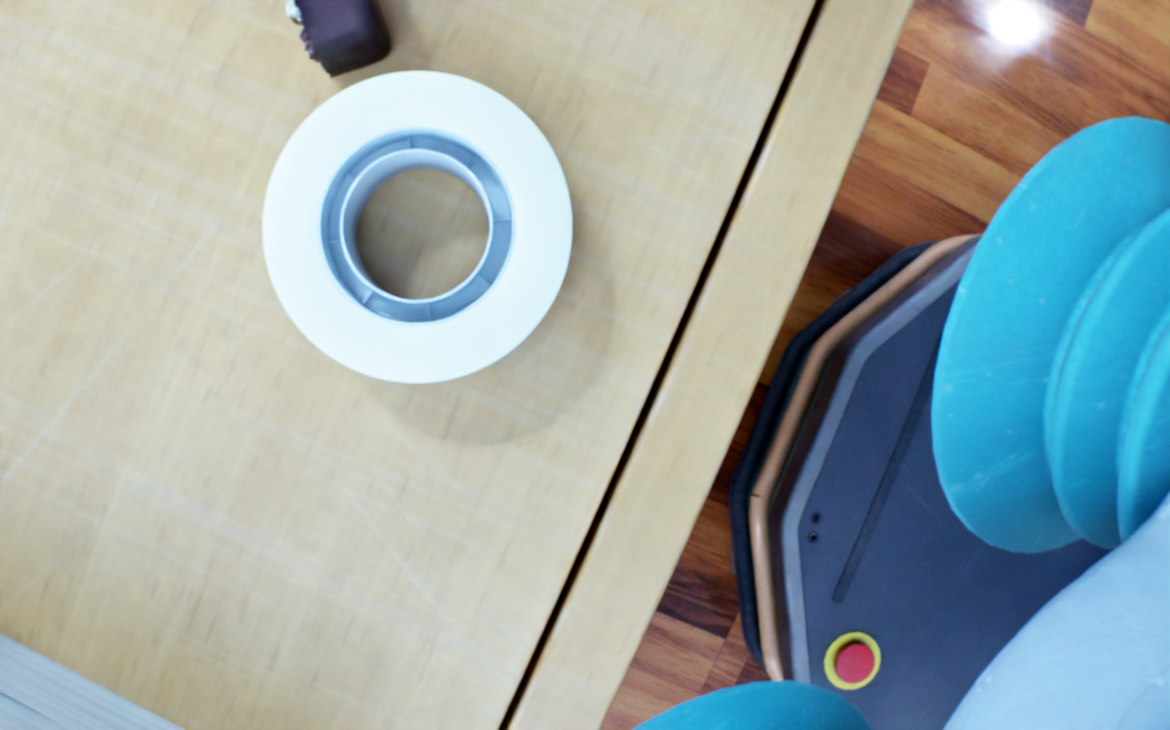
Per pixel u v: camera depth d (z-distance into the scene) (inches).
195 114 7.43
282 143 7.48
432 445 7.67
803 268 7.83
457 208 7.58
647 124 7.63
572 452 7.73
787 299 7.82
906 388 29.76
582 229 7.64
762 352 7.83
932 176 39.69
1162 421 1.99
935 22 39.36
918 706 30.35
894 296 32.83
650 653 40.07
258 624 7.67
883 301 32.77
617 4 7.57
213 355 7.54
